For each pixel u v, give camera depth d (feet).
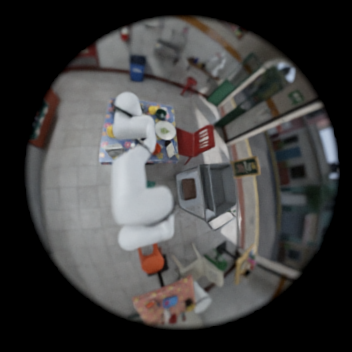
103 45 2.165
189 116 6.587
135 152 0.645
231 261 6.573
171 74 5.471
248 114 5.792
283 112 3.582
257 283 3.895
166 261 4.128
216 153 7.289
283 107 3.492
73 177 2.868
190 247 4.971
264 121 4.821
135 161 0.637
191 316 2.326
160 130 2.607
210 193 2.642
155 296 1.626
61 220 2.257
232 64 4.447
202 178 2.975
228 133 7.877
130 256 3.419
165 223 0.689
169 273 4.044
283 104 3.434
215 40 2.897
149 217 0.543
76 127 3.058
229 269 6.315
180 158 5.618
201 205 5.814
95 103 3.575
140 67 3.919
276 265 3.764
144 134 0.856
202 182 2.950
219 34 2.486
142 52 3.415
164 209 0.581
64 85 2.473
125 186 0.534
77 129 3.086
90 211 3.043
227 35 2.462
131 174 0.581
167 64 4.595
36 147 1.726
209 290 4.603
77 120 3.081
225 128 8.110
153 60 4.131
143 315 1.222
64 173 2.656
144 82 5.210
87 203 3.039
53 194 2.251
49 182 2.204
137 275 3.278
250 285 3.982
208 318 2.384
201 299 2.542
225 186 3.334
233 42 2.825
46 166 2.173
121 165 0.571
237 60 4.044
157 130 2.549
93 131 3.504
